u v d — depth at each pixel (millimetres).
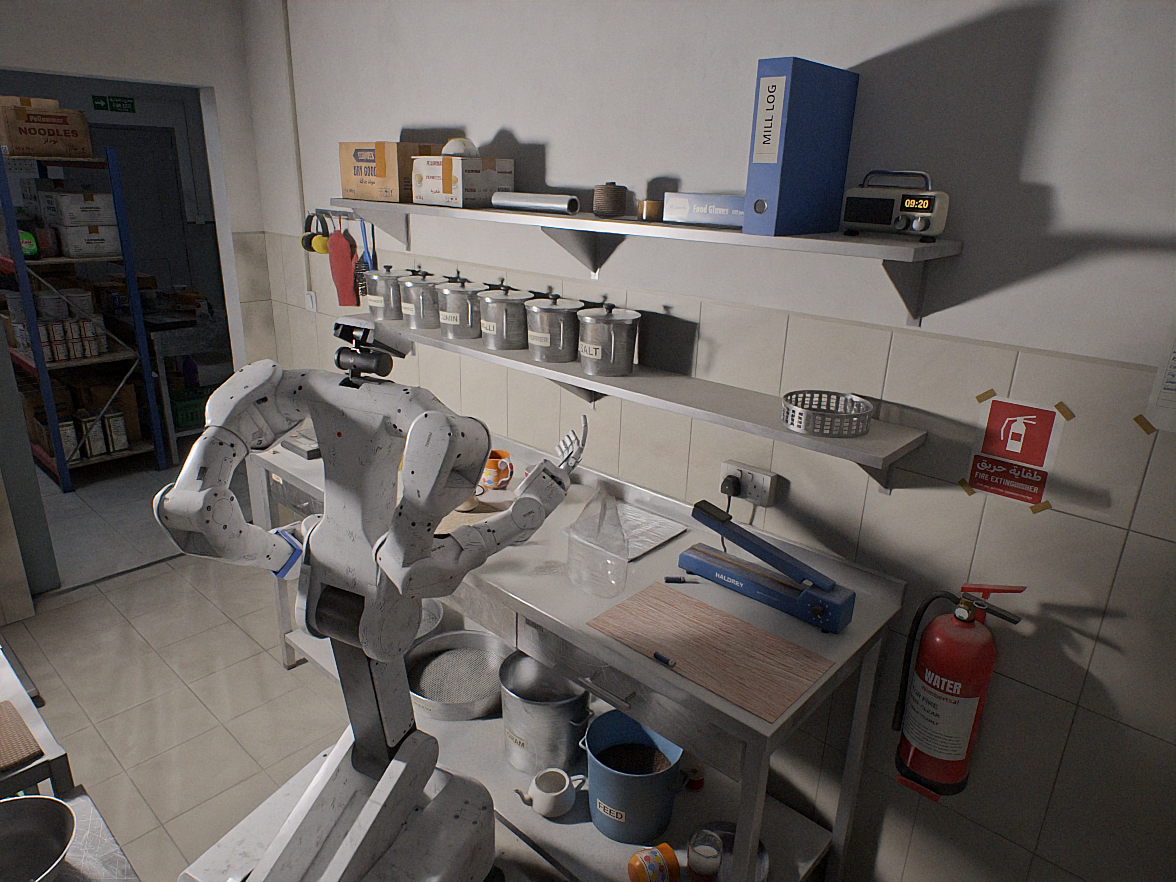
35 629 3086
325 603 1577
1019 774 1691
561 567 1898
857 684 1918
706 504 1845
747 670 1520
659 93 1923
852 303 1708
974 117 1465
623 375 2032
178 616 3204
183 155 7496
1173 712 1462
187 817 2226
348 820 1768
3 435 3084
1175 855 1516
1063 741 1612
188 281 7814
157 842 2141
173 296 5500
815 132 1511
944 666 1574
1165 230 1309
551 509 1681
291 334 3533
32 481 3199
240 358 3616
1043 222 1427
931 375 1626
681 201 1741
